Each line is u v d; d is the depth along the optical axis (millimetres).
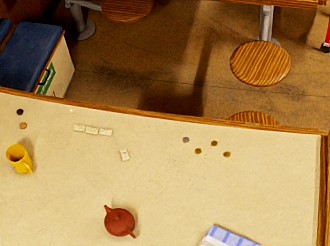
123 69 2920
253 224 1413
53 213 1416
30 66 2327
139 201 1474
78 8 3030
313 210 1444
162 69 2922
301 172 1559
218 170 1571
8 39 2483
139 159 1601
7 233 1329
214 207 1462
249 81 2273
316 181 1529
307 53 3018
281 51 2414
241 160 1601
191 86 2820
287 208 1454
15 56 2378
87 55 3008
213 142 1657
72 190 1492
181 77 2873
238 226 1408
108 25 3225
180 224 1412
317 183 1523
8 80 2249
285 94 2768
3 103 1768
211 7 3362
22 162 1482
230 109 2689
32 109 1754
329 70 2905
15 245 1297
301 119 2628
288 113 2662
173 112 2673
